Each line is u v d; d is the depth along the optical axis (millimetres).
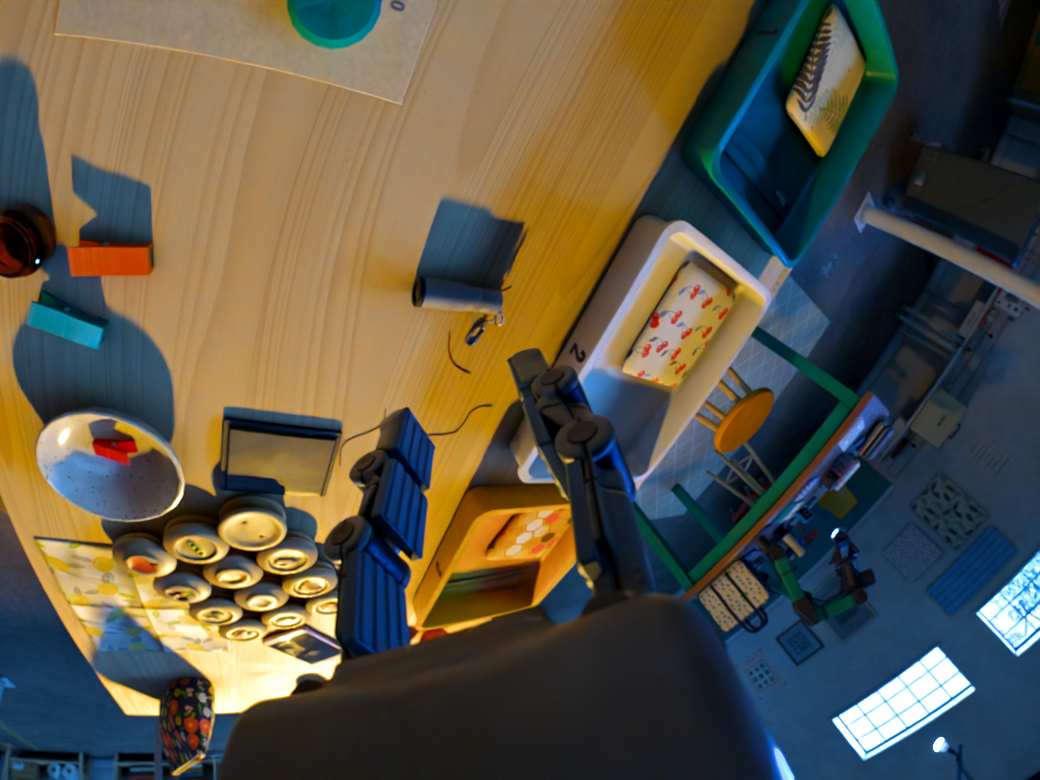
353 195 239
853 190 1750
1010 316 2274
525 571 636
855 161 355
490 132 251
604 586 68
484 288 307
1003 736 1667
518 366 143
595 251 343
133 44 133
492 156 261
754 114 317
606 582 68
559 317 369
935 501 2865
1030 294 1145
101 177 161
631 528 77
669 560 1943
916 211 1789
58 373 200
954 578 2540
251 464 308
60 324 177
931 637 2562
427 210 266
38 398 198
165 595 328
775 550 1535
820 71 298
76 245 171
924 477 3019
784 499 1513
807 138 352
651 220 326
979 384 2701
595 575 69
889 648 2853
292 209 227
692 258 391
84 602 305
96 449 230
